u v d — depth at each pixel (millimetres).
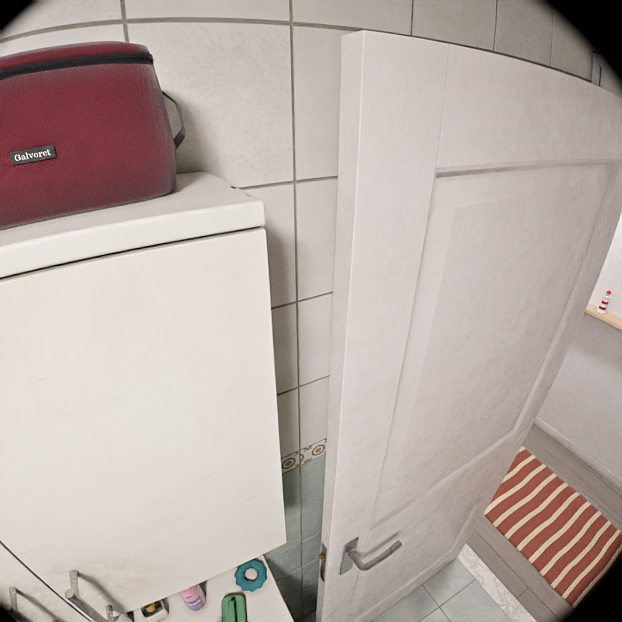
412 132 358
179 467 390
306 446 829
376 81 312
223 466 423
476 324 615
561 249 661
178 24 355
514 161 461
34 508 326
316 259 590
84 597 429
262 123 450
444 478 943
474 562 1648
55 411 292
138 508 392
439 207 442
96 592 434
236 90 417
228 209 281
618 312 1741
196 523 453
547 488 1957
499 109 403
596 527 1694
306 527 1031
